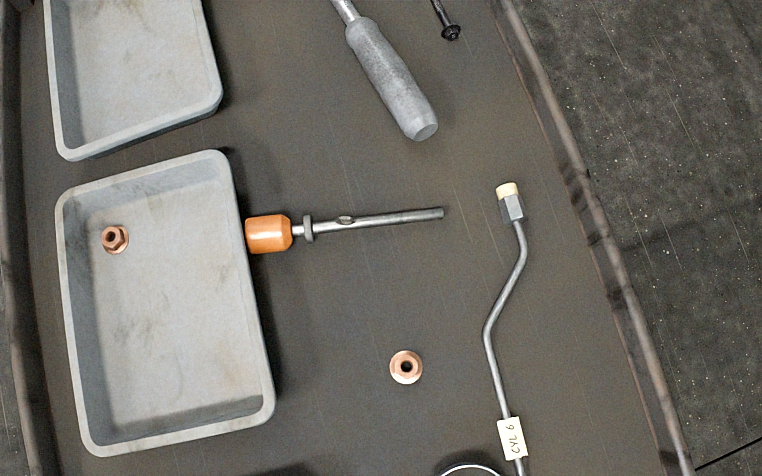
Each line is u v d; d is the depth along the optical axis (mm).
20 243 447
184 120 454
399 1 518
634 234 1353
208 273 445
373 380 428
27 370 406
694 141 1422
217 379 423
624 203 1375
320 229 443
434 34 508
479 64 500
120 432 410
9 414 1232
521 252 442
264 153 477
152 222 457
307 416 420
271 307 442
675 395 1249
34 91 497
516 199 446
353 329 438
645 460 409
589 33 1508
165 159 476
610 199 1377
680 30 1517
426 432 417
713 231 1355
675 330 1290
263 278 449
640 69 1478
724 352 1274
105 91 491
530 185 469
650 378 403
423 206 464
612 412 420
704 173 1397
